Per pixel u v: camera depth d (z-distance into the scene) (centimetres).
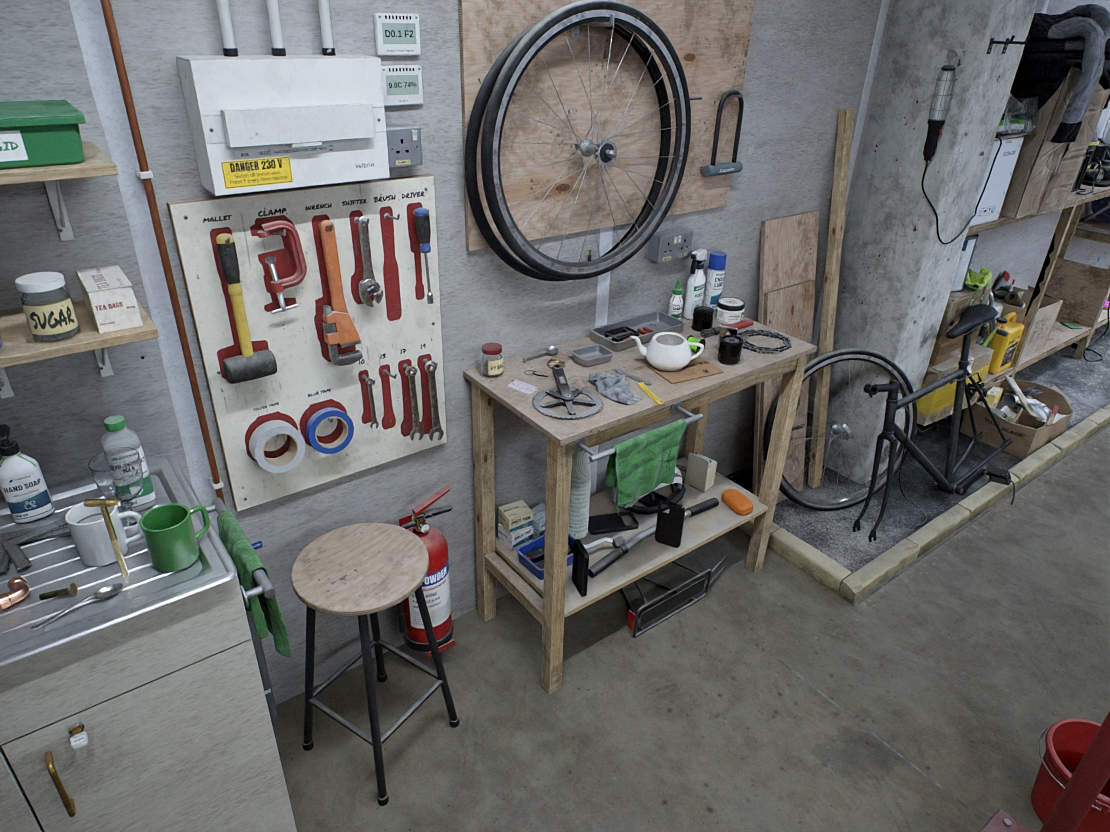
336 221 164.8
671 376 206.0
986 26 235.3
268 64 137.0
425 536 206.0
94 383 150.1
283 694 214.0
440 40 164.5
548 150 191.7
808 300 281.6
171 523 134.5
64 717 123.6
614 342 217.9
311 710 195.2
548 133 189.6
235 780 152.4
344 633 218.8
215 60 131.6
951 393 323.8
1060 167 300.8
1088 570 278.4
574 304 221.3
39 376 143.6
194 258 150.0
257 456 169.6
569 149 195.5
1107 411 377.8
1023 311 376.2
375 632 208.6
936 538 284.4
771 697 222.1
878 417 297.3
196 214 147.0
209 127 135.3
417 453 208.0
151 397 158.0
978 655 239.4
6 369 139.8
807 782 198.0
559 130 191.2
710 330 233.5
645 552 232.8
